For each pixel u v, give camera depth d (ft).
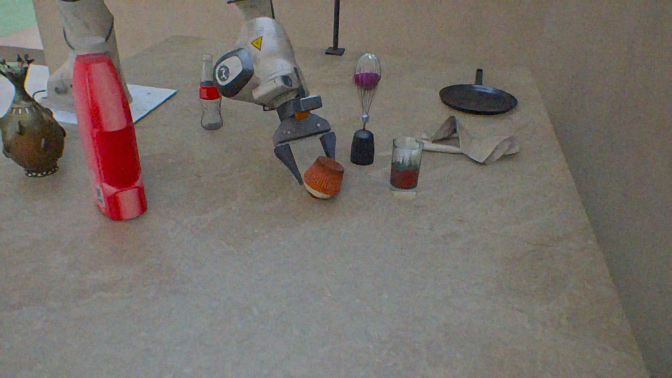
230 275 2.697
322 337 2.359
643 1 4.085
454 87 5.219
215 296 2.559
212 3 8.412
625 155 4.045
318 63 5.845
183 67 5.531
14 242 2.858
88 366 2.169
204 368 2.185
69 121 4.176
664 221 3.289
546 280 2.768
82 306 2.463
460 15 7.824
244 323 2.413
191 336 2.332
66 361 2.186
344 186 3.527
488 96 5.113
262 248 2.904
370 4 7.981
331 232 3.062
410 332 2.408
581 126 5.258
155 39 8.884
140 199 3.062
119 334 2.325
